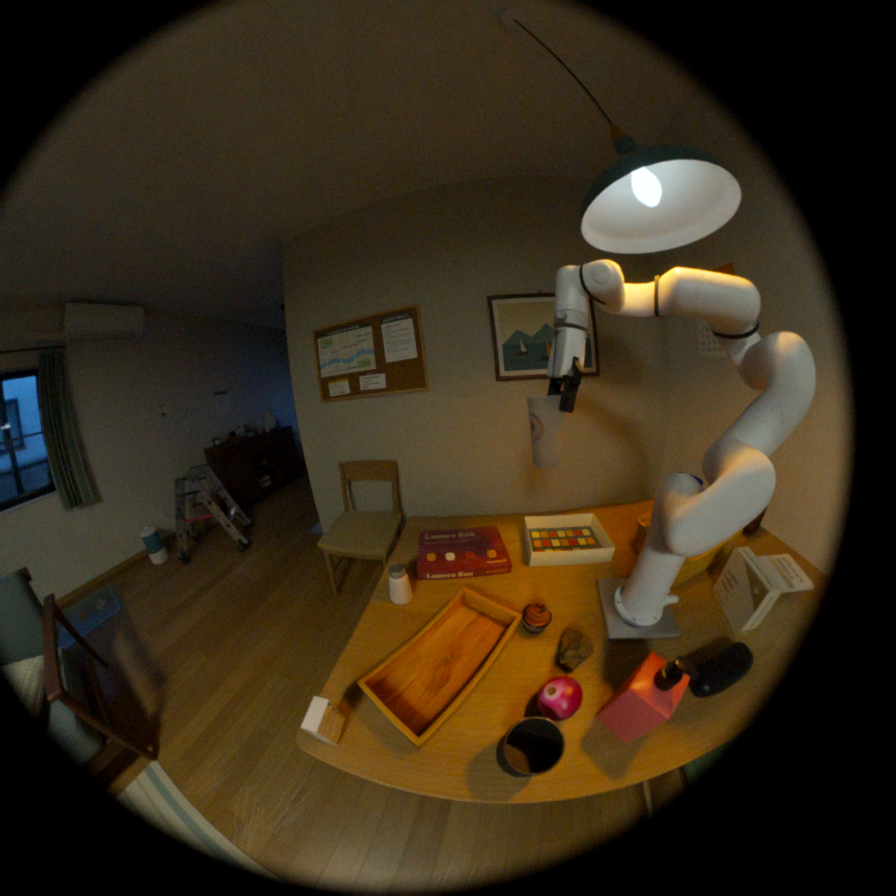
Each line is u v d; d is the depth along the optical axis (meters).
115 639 0.480
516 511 1.283
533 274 0.985
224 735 0.311
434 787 0.092
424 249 1.127
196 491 1.470
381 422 1.428
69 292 0.573
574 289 0.334
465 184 0.945
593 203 0.255
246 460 2.508
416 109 0.472
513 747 0.126
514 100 0.352
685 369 0.673
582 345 0.347
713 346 0.451
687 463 0.690
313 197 1.000
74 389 0.862
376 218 1.152
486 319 1.125
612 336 0.911
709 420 0.534
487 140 0.622
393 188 1.029
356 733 0.185
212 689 0.501
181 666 0.551
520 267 0.998
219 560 1.509
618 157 0.128
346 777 0.262
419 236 1.114
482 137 0.607
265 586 1.286
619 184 0.205
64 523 0.668
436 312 1.195
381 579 0.571
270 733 0.386
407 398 1.349
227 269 1.487
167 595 1.001
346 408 1.481
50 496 0.587
